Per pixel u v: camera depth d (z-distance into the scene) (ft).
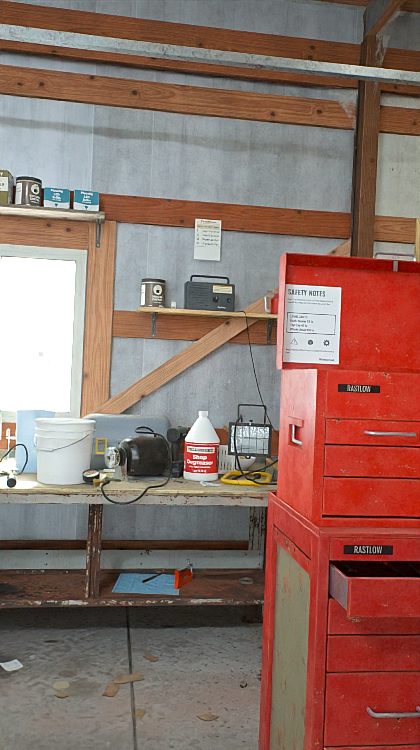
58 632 10.245
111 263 11.797
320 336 6.359
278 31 12.375
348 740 4.763
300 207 12.426
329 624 4.746
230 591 10.034
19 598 9.375
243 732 7.604
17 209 11.036
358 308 6.422
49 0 11.781
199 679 8.859
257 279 12.305
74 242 11.708
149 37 11.772
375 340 6.440
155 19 12.047
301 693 5.142
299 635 5.250
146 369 12.005
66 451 8.905
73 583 10.111
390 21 12.688
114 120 11.935
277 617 5.921
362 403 5.087
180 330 11.969
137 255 11.988
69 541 11.683
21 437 9.839
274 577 6.030
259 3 12.324
